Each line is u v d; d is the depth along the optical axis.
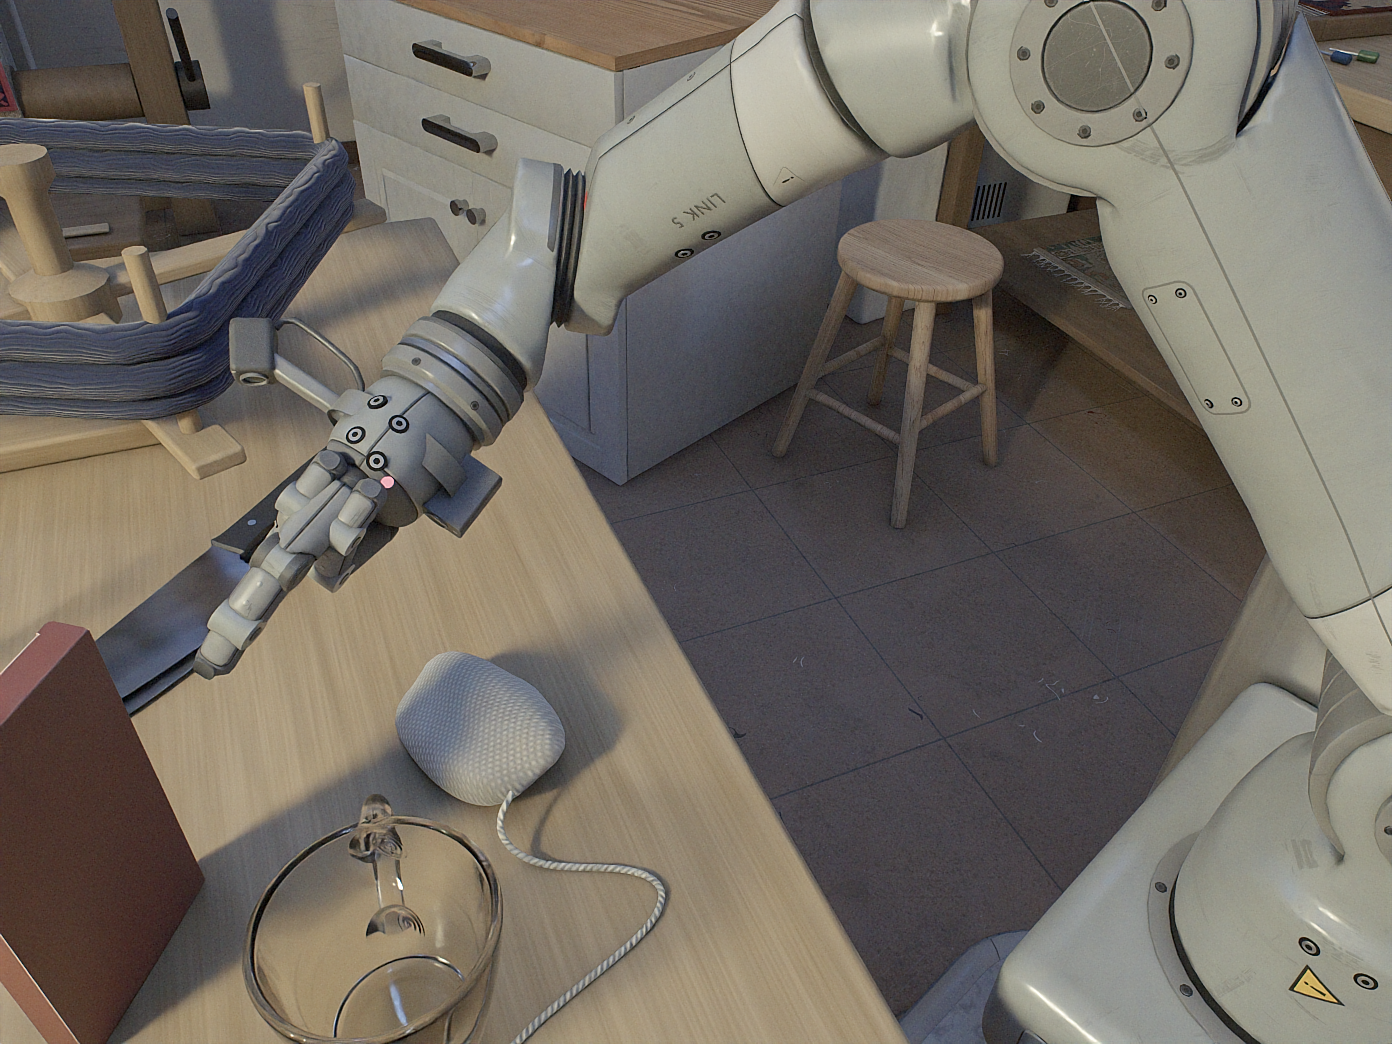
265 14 2.958
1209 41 0.286
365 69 1.981
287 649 0.589
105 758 0.393
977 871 1.382
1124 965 0.490
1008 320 2.617
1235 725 0.610
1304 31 0.304
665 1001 0.439
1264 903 0.429
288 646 0.591
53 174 0.654
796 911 0.474
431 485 0.441
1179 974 0.486
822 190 2.075
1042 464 2.127
